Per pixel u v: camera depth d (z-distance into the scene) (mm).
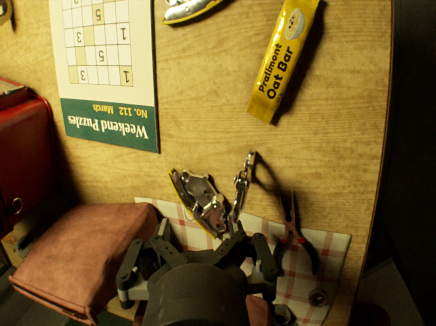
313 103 251
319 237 304
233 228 248
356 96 234
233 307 130
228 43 254
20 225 567
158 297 135
